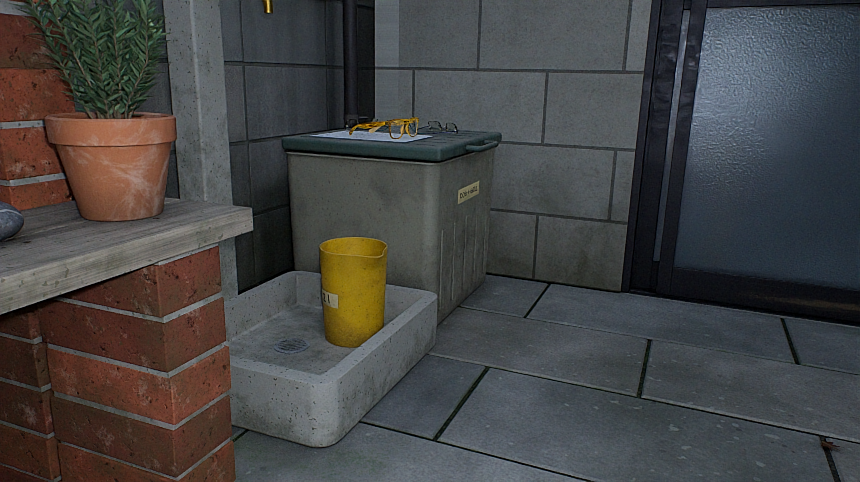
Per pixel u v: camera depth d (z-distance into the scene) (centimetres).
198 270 71.7
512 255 187.5
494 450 101.8
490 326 151.7
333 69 201.2
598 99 168.0
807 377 129.6
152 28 66.4
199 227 69.8
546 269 184.4
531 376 127.0
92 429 76.2
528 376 127.0
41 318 75.4
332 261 123.9
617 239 174.4
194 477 74.9
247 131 166.6
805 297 160.6
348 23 183.6
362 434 105.2
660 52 163.9
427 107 187.4
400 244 143.6
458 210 153.0
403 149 137.1
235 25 157.3
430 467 96.9
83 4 61.4
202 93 119.4
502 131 180.1
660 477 96.1
